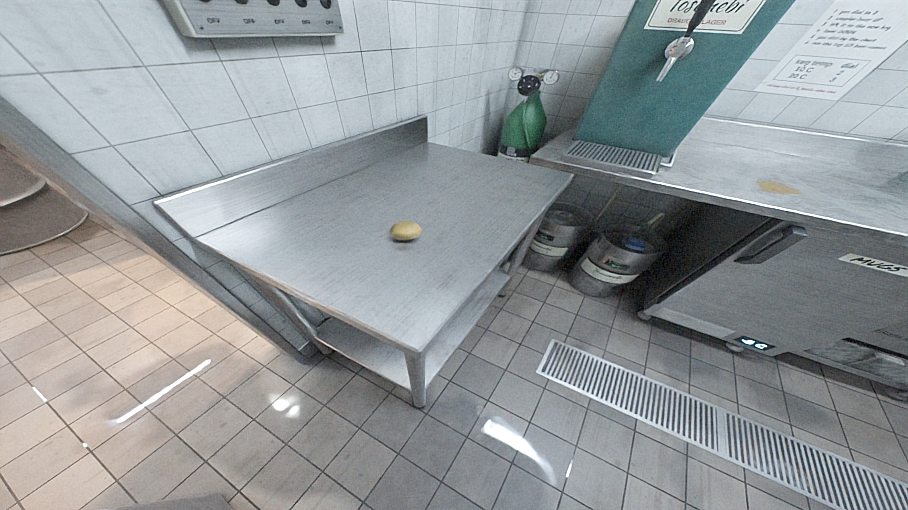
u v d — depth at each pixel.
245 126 0.510
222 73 0.445
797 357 1.187
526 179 0.769
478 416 0.962
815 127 0.952
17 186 1.419
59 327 1.155
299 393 0.996
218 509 0.710
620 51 0.766
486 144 1.426
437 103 0.929
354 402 0.980
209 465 0.831
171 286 1.345
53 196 1.577
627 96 0.829
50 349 1.082
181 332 1.160
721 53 0.685
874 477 0.874
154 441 0.870
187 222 0.498
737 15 0.634
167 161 0.447
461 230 0.574
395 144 0.839
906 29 0.749
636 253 1.112
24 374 1.008
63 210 1.606
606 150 0.904
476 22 0.877
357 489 0.803
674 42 0.702
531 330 1.236
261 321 0.777
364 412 0.957
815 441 0.945
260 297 0.746
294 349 0.974
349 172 0.748
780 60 0.884
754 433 0.955
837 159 0.969
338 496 0.789
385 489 0.805
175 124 0.432
